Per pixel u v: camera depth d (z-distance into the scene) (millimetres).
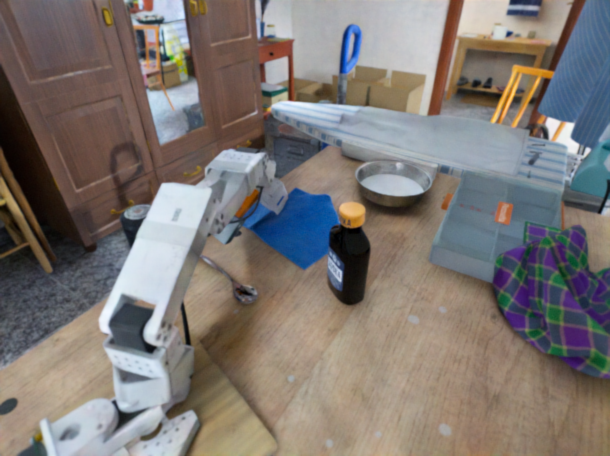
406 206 691
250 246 592
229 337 446
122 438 289
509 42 3552
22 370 409
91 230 1835
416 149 947
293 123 1158
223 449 330
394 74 3218
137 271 300
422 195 669
